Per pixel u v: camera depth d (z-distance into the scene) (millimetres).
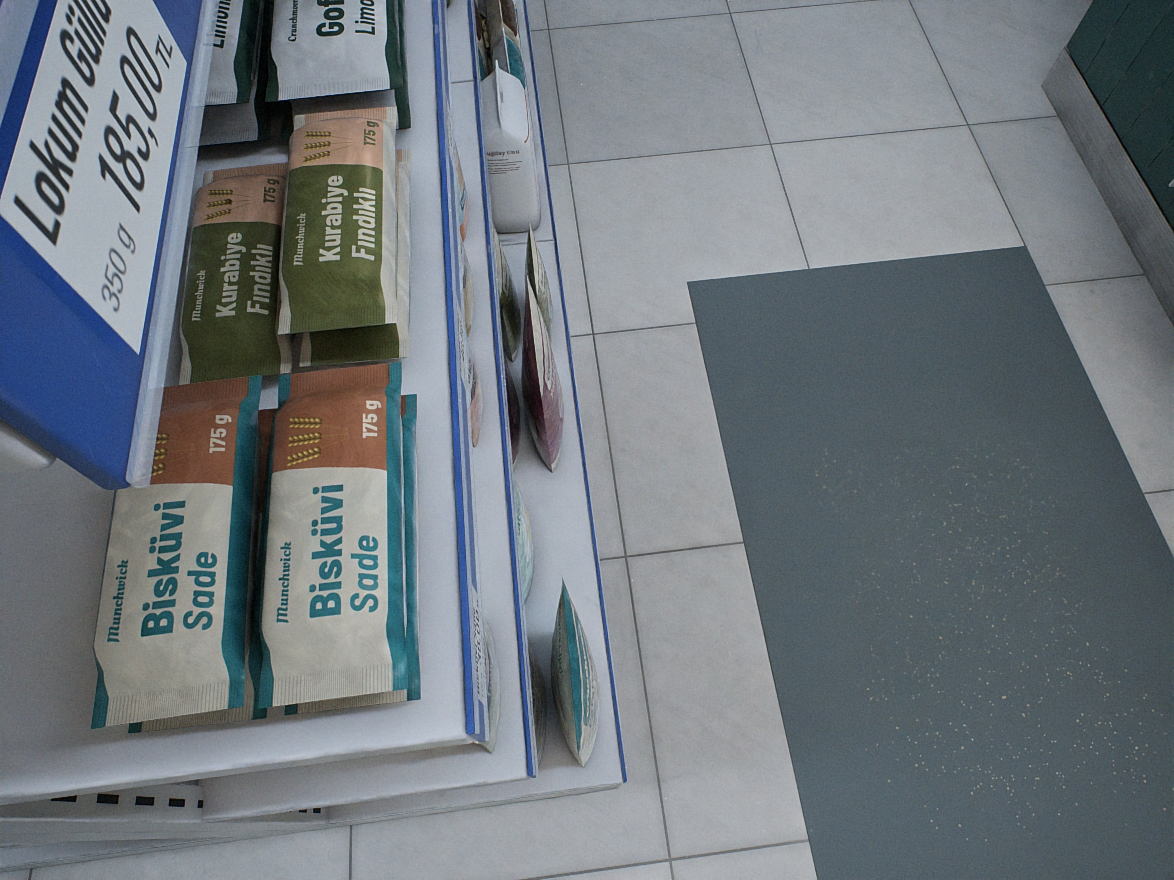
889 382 1433
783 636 1228
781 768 1144
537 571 1136
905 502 1326
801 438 1382
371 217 440
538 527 1167
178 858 1099
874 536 1300
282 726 386
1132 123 1530
